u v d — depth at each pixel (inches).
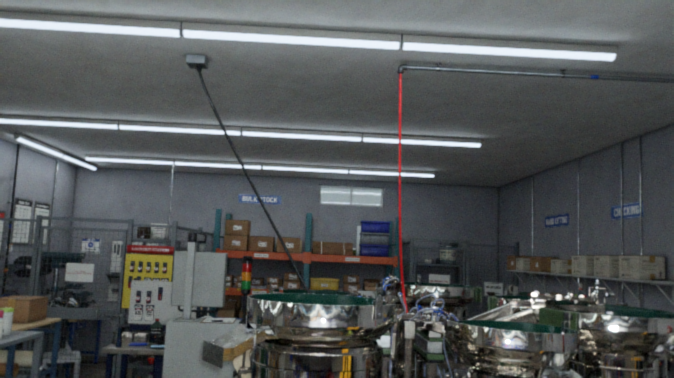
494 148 254.56
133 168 371.04
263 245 333.17
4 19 126.85
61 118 231.43
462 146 253.19
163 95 190.51
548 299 123.36
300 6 117.43
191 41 139.94
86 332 363.16
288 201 376.47
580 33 125.07
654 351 99.02
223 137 256.52
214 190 375.43
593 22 119.20
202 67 152.39
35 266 258.84
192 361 161.81
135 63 158.66
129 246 261.15
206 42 140.15
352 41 129.32
